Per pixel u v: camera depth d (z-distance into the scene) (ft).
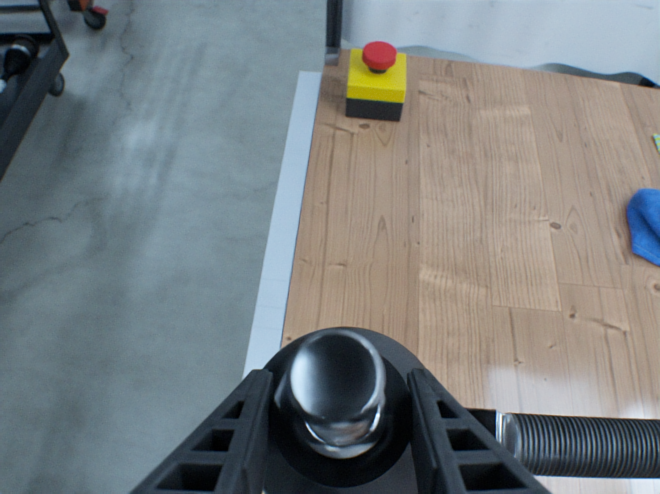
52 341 4.635
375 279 1.730
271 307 1.674
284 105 6.286
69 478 4.027
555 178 1.987
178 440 4.247
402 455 0.388
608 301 1.717
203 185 5.619
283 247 1.791
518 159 2.029
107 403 4.373
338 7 2.077
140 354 4.618
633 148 2.097
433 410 0.347
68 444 4.170
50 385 4.422
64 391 4.403
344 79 2.224
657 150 2.100
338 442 0.327
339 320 1.650
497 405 1.524
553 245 1.826
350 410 0.247
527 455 0.453
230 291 4.982
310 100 2.163
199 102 6.271
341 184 1.927
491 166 2.003
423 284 1.726
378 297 1.696
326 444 0.348
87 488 3.997
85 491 3.984
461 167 1.993
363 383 0.252
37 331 4.677
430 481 0.297
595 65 2.313
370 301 1.688
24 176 5.610
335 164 1.975
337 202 1.885
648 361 1.607
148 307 4.859
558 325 1.666
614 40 2.182
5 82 5.241
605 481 1.411
